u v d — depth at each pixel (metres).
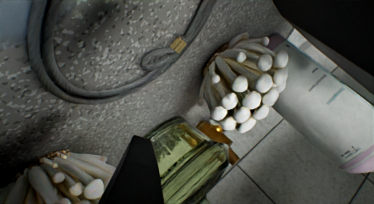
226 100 0.251
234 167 0.531
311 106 0.350
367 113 0.335
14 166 0.182
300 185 0.533
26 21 0.114
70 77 0.159
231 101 0.250
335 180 0.552
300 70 0.360
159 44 0.202
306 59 0.371
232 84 0.246
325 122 0.344
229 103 0.250
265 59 0.245
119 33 0.162
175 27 0.200
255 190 0.512
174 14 0.188
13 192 0.174
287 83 0.362
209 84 0.284
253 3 0.270
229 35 0.285
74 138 0.212
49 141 0.190
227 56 0.271
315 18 0.061
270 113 0.617
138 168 0.121
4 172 0.179
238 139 0.566
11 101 0.140
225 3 0.229
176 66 0.248
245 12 0.272
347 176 0.562
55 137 0.192
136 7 0.156
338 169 0.568
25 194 0.179
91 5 0.133
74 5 0.125
